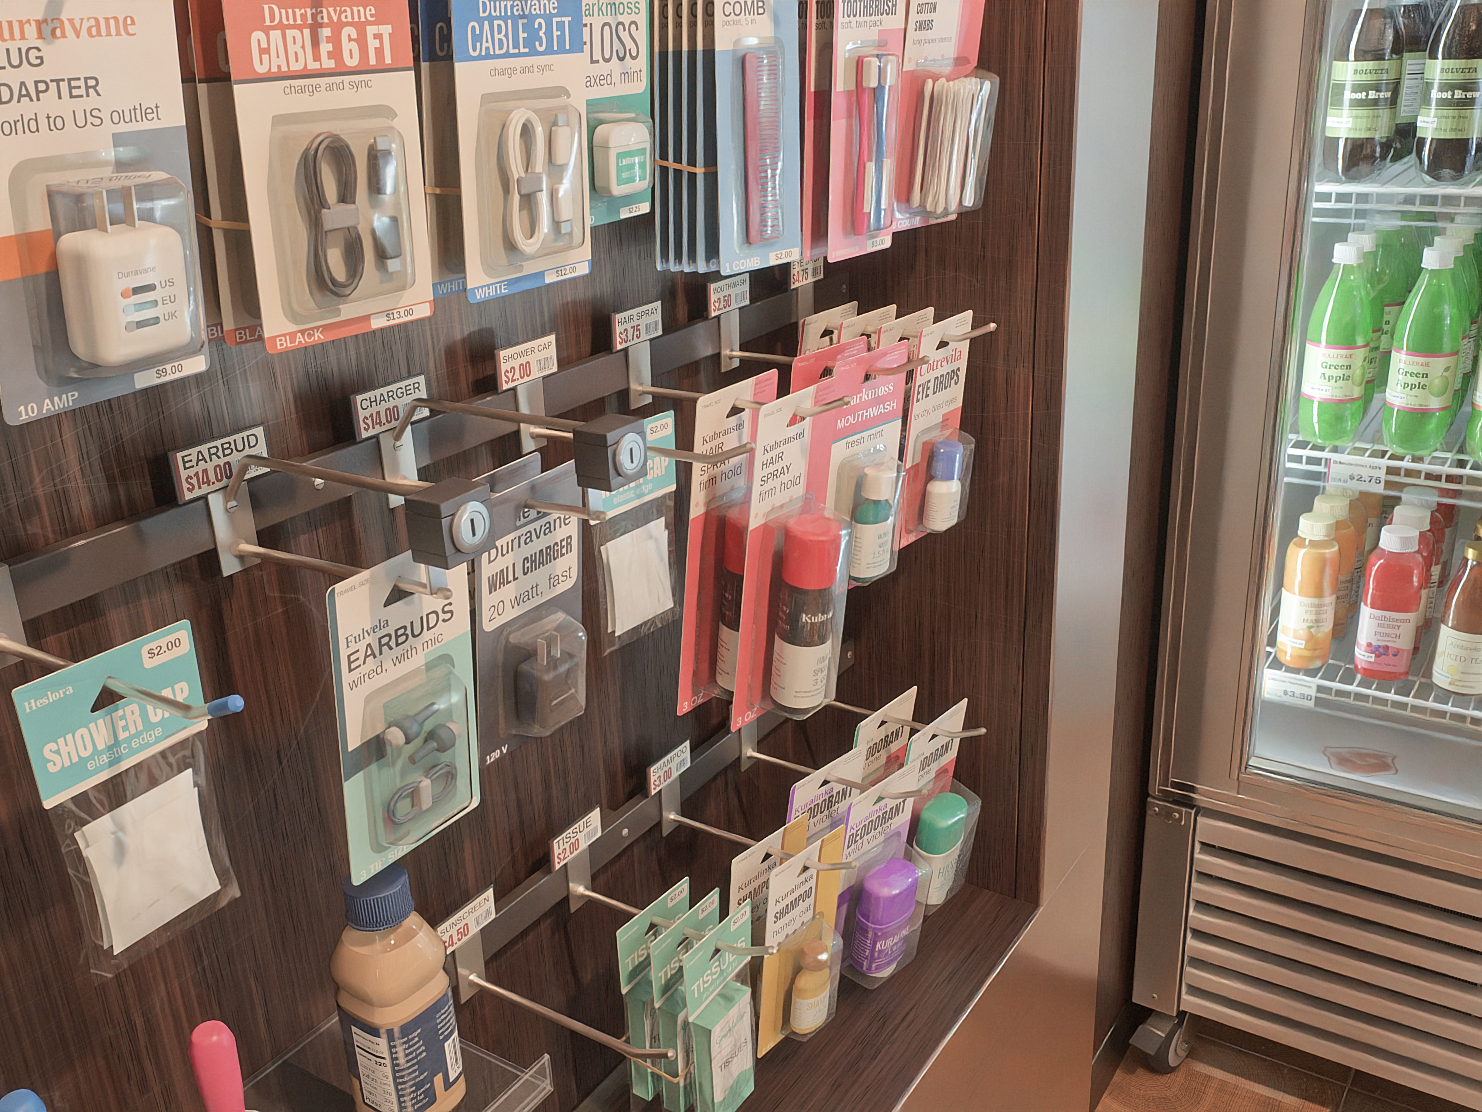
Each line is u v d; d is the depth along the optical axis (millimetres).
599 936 1191
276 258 619
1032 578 1311
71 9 505
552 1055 1162
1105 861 1719
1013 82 1165
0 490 684
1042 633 1325
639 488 938
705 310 1167
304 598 856
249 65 584
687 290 1140
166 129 553
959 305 1260
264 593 830
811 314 1259
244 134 590
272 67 593
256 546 766
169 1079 831
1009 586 1329
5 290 511
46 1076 760
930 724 1308
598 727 1138
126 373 567
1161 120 1419
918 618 1400
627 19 835
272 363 807
